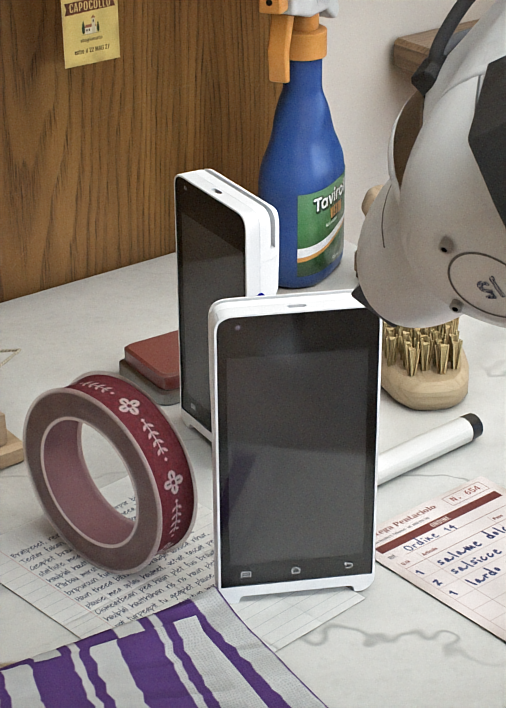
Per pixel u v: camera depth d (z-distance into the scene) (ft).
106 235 4.038
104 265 4.067
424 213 1.464
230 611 2.799
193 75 4.016
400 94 4.538
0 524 3.073
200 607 2.802
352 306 2.624
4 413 3.443
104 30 3.656
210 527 3.054
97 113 3.893
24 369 3.615
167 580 2.907
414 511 3.093
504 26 1.500
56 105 3.819
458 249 1.447
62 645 2.750
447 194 1.433
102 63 3.851
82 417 2.820
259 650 2.718
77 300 3.921
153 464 2.754
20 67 3.727
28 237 3.907
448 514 3.085
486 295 1.469
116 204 4.021
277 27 3.674
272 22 3.677
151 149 4.023
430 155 1.460
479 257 1.437
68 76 3.810
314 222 3.895
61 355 3.672
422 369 3.451
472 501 3.123
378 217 1.826
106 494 3.157
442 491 3.164
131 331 3.775
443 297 1.517
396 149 1.726
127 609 2.832
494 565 2.939
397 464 3.174
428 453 3.222
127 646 2.702
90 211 3.984
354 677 2.671
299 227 3.882
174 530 2.825
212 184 3.097
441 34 1.666
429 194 1.454
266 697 2.617
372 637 2.764
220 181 3.111
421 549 2.984
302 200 3.853
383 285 1.819
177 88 4.002
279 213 3.876
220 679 2.642
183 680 2.640
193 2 3.938
